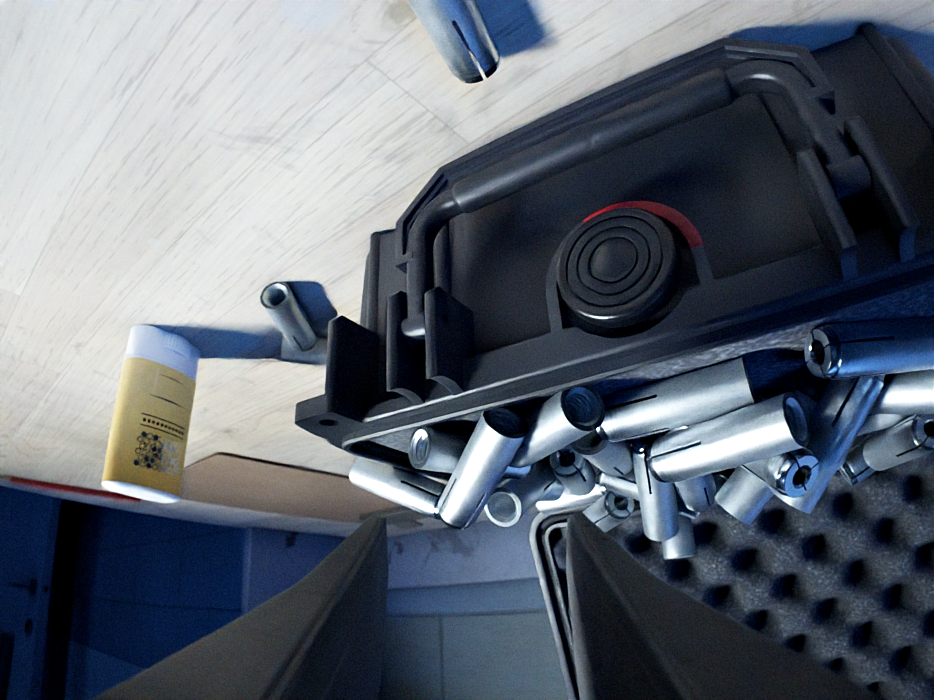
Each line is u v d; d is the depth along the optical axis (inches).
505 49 5.03
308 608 2.40
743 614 8.73
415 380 5.62
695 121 5.33
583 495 8.25
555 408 5.24
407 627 34.17
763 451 4.47
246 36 4.67
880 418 6.09
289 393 12.68
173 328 9.62
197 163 6.09
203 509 26.61
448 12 4.15
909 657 7.48
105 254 7.48
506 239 6.18
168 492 8.90
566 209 5.86
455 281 6.43
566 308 5.33
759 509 5.40
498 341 5.74
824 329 4.32
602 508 8.16
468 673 30.12
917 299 4.11
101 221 6.81
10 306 8.50
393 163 6.37
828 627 8.00
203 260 7.83
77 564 86.59
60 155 5.65
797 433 4.46
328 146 6.05
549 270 5.36
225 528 53.12
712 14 4.61
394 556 36.05
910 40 4.60
